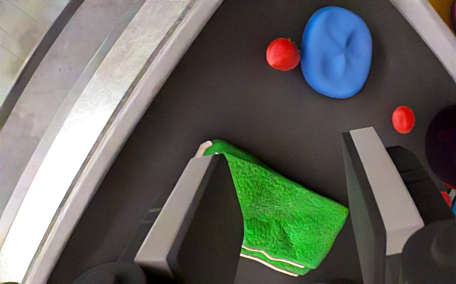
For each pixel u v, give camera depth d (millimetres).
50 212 254
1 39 236
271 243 263
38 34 245
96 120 259
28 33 242
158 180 253
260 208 258
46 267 210
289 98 271
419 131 315
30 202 264
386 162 54
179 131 252
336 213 277
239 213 83
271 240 263
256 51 259
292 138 276
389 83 296
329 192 293
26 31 242
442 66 314
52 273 239
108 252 250
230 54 254
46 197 259
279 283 294
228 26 250
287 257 270
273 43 245
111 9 980
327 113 282
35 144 974
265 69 262
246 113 263
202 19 216
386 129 302
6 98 248
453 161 256
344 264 311
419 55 303
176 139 252
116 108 256
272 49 241
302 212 269
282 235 265
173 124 250
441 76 316
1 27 234
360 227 57
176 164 255
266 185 256
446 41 282
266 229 262
